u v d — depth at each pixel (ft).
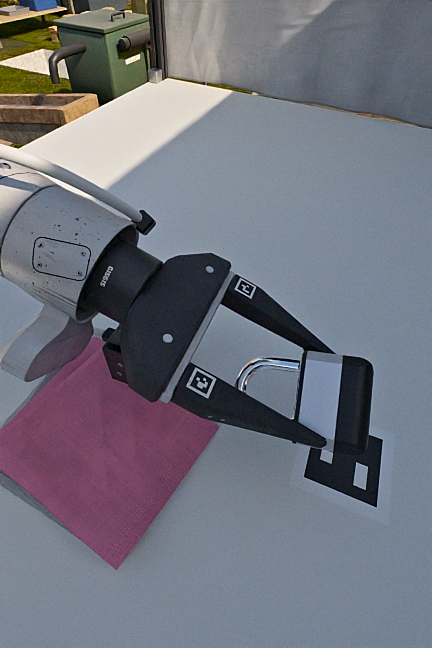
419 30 2.312
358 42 2.450
